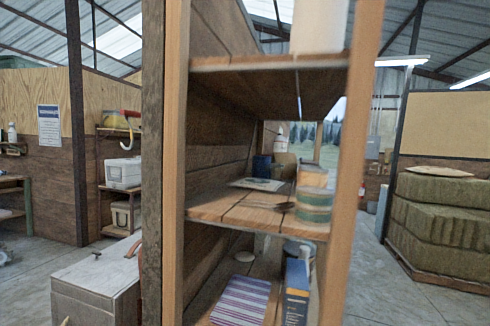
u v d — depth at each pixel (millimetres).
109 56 5663
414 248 2441
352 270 2509
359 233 3647
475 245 2205
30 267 2212
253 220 472
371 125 4818
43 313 1667
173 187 475
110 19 4562
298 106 862
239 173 1103
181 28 434
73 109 2421
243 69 458
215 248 862
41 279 2042
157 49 451
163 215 492
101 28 4747
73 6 2298
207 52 642
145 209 506
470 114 2786
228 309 653
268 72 477
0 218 2597
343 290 391
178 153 469
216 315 627
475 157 2818
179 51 437
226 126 856
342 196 375
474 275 2217
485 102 2732
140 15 4667
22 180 2794
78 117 2444
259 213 522
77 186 2535
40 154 2672
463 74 4265
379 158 4883
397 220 2919
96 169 2713
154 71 459
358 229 3830
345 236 380
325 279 407
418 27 2847
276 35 5289
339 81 506
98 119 2690
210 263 824
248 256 953
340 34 423
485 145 2776
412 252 2474
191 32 547
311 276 783
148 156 487
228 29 780
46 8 3990
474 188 2502
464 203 2542
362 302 1987
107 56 5628
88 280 695
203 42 612
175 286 507
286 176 1079
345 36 4514
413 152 3010
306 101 757
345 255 383
